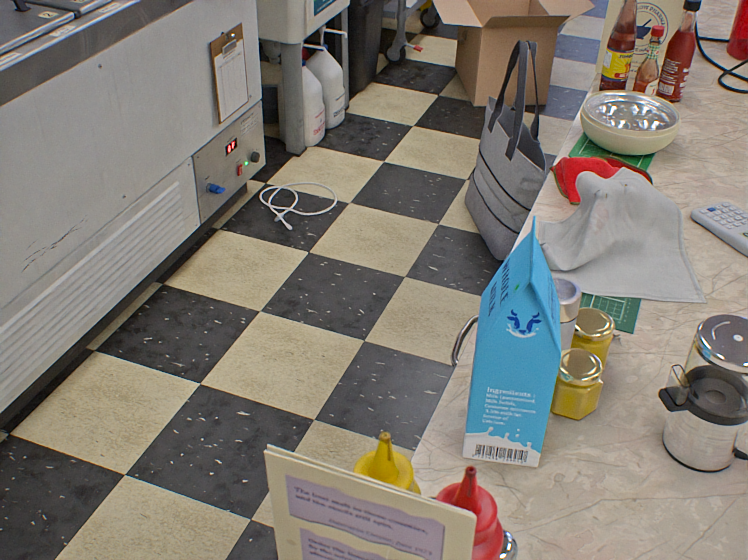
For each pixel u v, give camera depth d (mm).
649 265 1190
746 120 1582
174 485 1795
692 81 1721
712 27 1978
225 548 1675
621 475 884
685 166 1430
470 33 3333
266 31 2719
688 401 855
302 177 2853
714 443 862
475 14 3527
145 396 2003
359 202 2737
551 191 1348
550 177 1384
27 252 1753
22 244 1733
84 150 1843
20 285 1758
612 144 1413
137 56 1938
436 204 2744
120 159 1973
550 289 807
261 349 2150
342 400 2015
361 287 2374
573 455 903
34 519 1715
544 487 867
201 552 1666
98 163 1900
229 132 2431
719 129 1548
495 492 860
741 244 1218
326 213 2677
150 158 2087
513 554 691
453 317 2281
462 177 2892
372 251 2517
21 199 1698
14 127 1632
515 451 876
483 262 2492
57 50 1682
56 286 1864
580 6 3212
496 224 2475
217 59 2235
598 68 1735
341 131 3134
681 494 867
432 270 2451
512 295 761
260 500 1772
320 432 1930
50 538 1681
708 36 1930
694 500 861
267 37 2731
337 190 2793
